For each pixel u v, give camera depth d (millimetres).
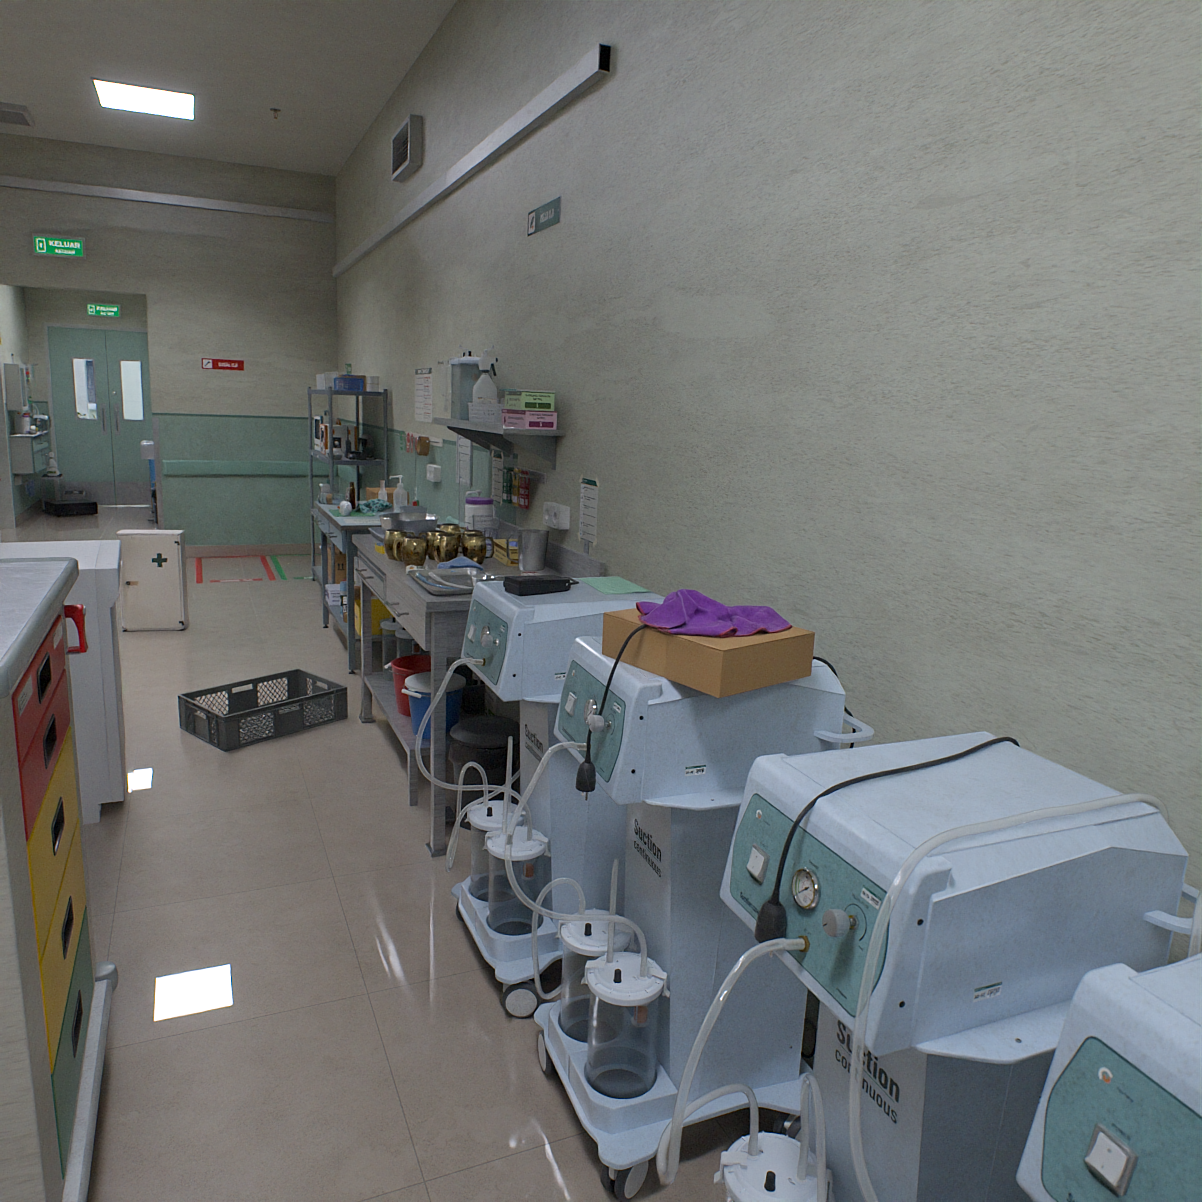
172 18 4538
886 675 1770
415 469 5433
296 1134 1790
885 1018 945
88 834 2951
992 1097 1109
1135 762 1299
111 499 10993
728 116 2183
